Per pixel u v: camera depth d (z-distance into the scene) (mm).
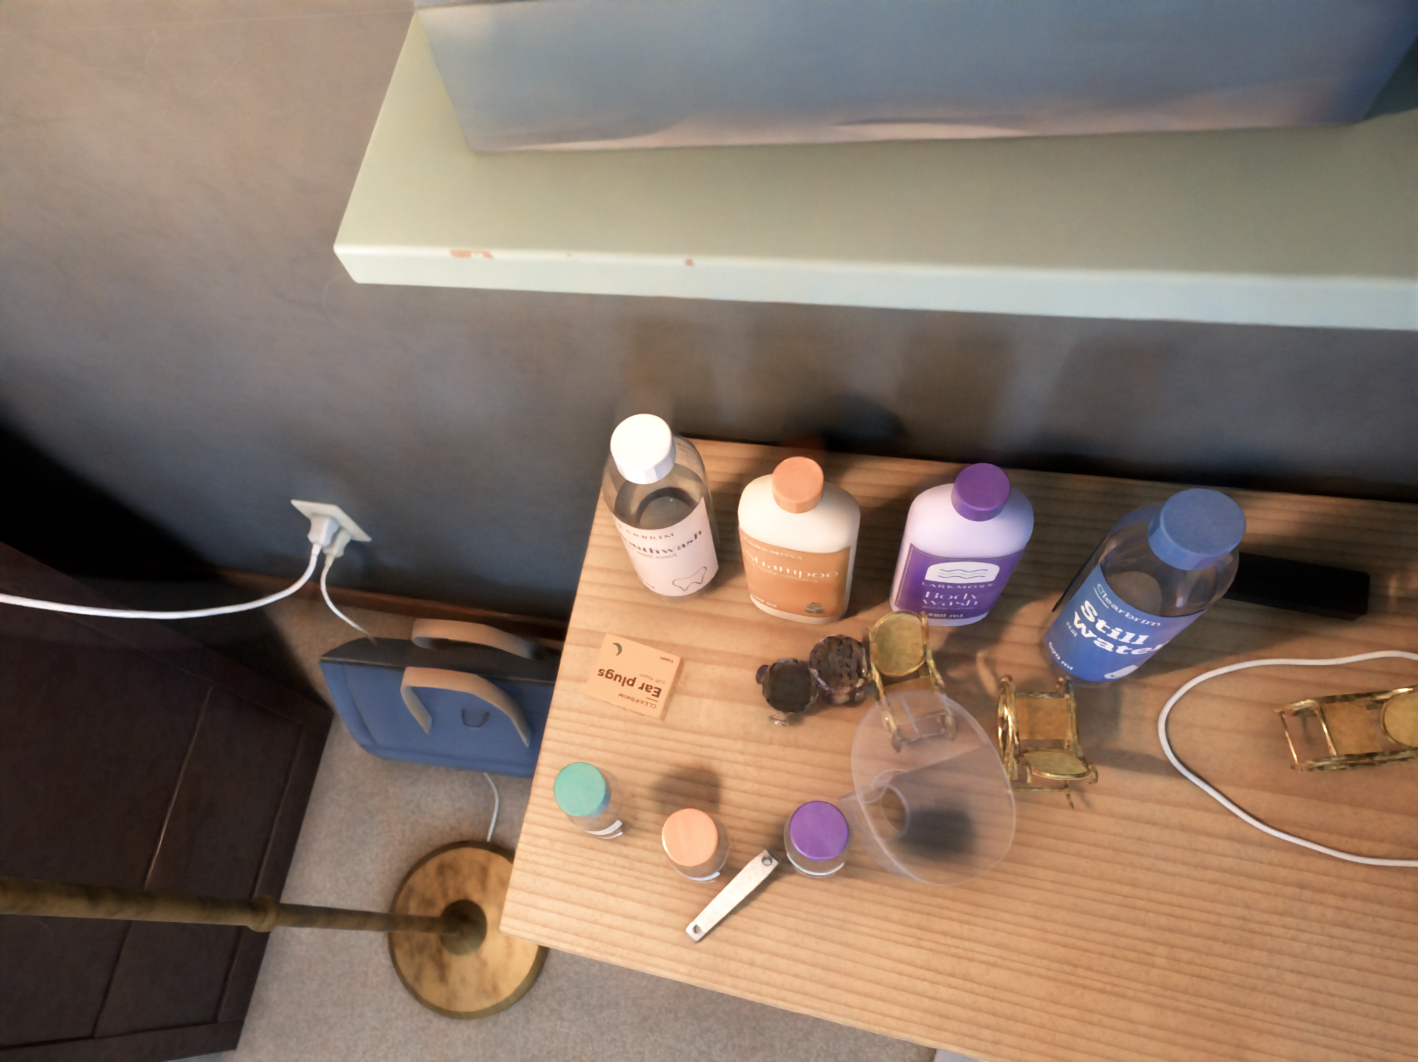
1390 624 636
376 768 1598
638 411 823
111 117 618
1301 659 639
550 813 732
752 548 627
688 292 305
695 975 669
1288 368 586
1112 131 267
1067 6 237
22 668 1012
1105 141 269
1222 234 252
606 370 772
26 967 1073
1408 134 249
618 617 771
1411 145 248
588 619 776
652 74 279
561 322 721
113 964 1210
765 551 618
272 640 1729
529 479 1015
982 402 692
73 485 1437
